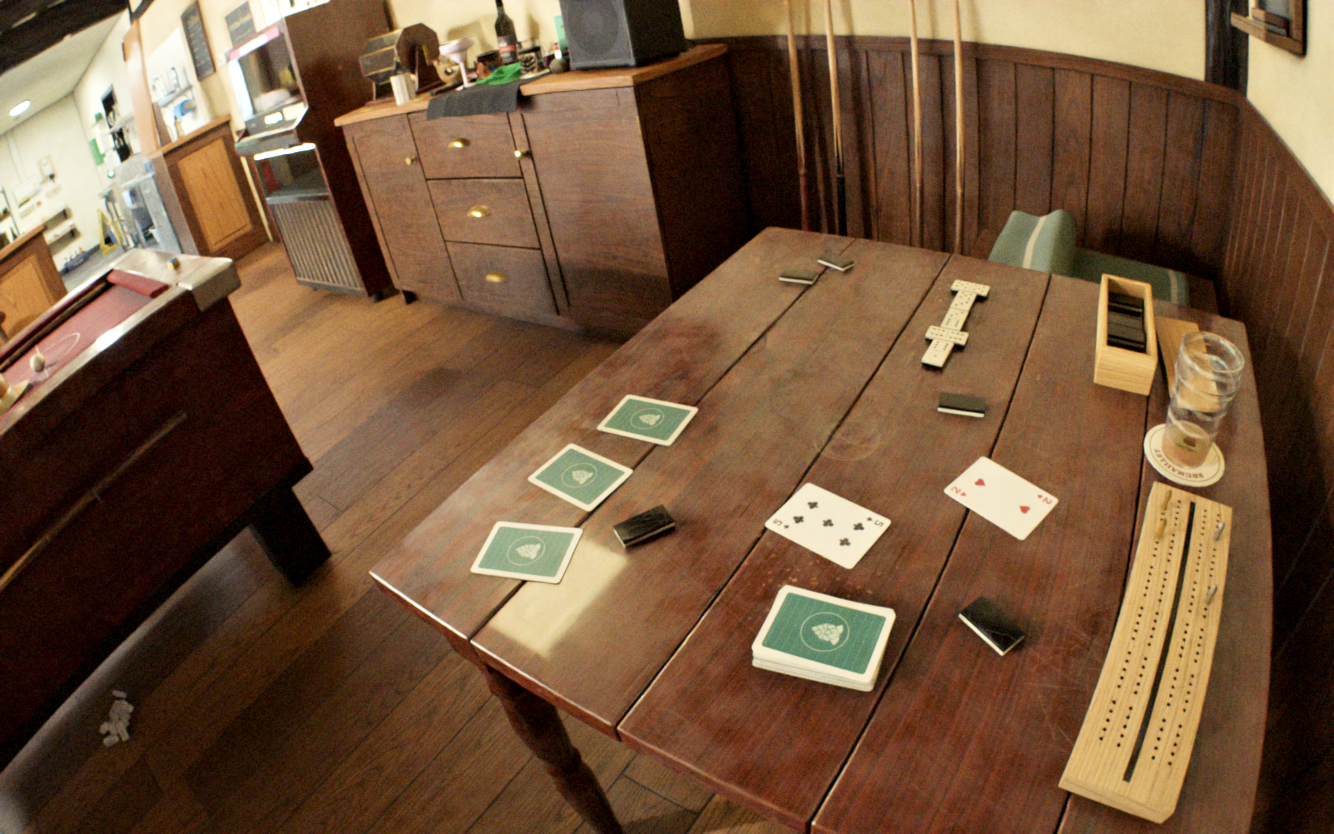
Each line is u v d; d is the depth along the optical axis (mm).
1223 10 1014
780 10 1750
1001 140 1631
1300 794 359
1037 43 1401
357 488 1954
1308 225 675
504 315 2658
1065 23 1321
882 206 1973
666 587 559
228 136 4016
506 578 592
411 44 2199
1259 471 513
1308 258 677
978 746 398
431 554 628
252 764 1223
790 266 973
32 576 959
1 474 861
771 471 647
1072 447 597
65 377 972
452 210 2343
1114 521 517
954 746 403
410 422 2185
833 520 583
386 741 1264
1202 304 1240
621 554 595
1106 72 1326
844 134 1899
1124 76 1301
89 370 1006
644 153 1753
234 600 1642
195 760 1228
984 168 1711
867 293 881
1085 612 457
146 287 1302
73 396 985
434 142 2180
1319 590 484
